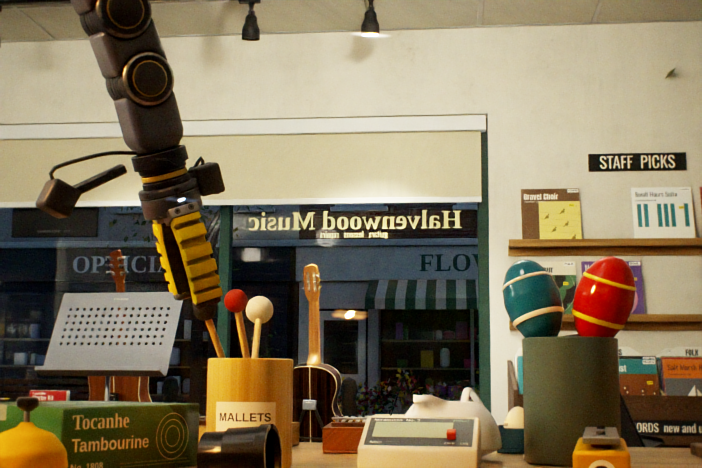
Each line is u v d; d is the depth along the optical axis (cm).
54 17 550.4
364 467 107.7
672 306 527.4
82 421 101.1
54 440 86.7
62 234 579.7
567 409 116.3
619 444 81.2
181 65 576.9
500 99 553.3
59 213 77.1
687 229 527.0
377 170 558.9
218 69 574.0
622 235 535.4
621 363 485.9
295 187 562.7
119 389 508.4
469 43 559.7
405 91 559.9
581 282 120.9
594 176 541.5
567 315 524.4
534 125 549.1
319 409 499.9
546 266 536.6
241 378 106.8
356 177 559.7
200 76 574.6
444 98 556.9
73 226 579.6
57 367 349.0
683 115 540.8
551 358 117.9
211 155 570.9
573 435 115.7
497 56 556.9
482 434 119.6
